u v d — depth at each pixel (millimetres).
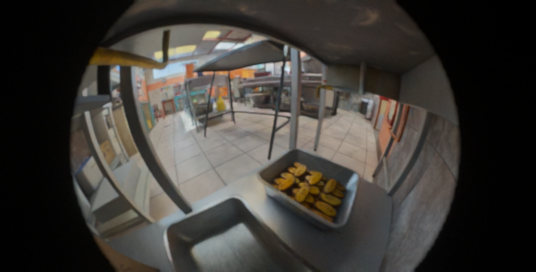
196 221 228
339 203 295
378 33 56
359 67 283
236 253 211
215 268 160
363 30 73
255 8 80
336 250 187
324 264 160
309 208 303
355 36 104
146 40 64
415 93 86
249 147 1146
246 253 213
